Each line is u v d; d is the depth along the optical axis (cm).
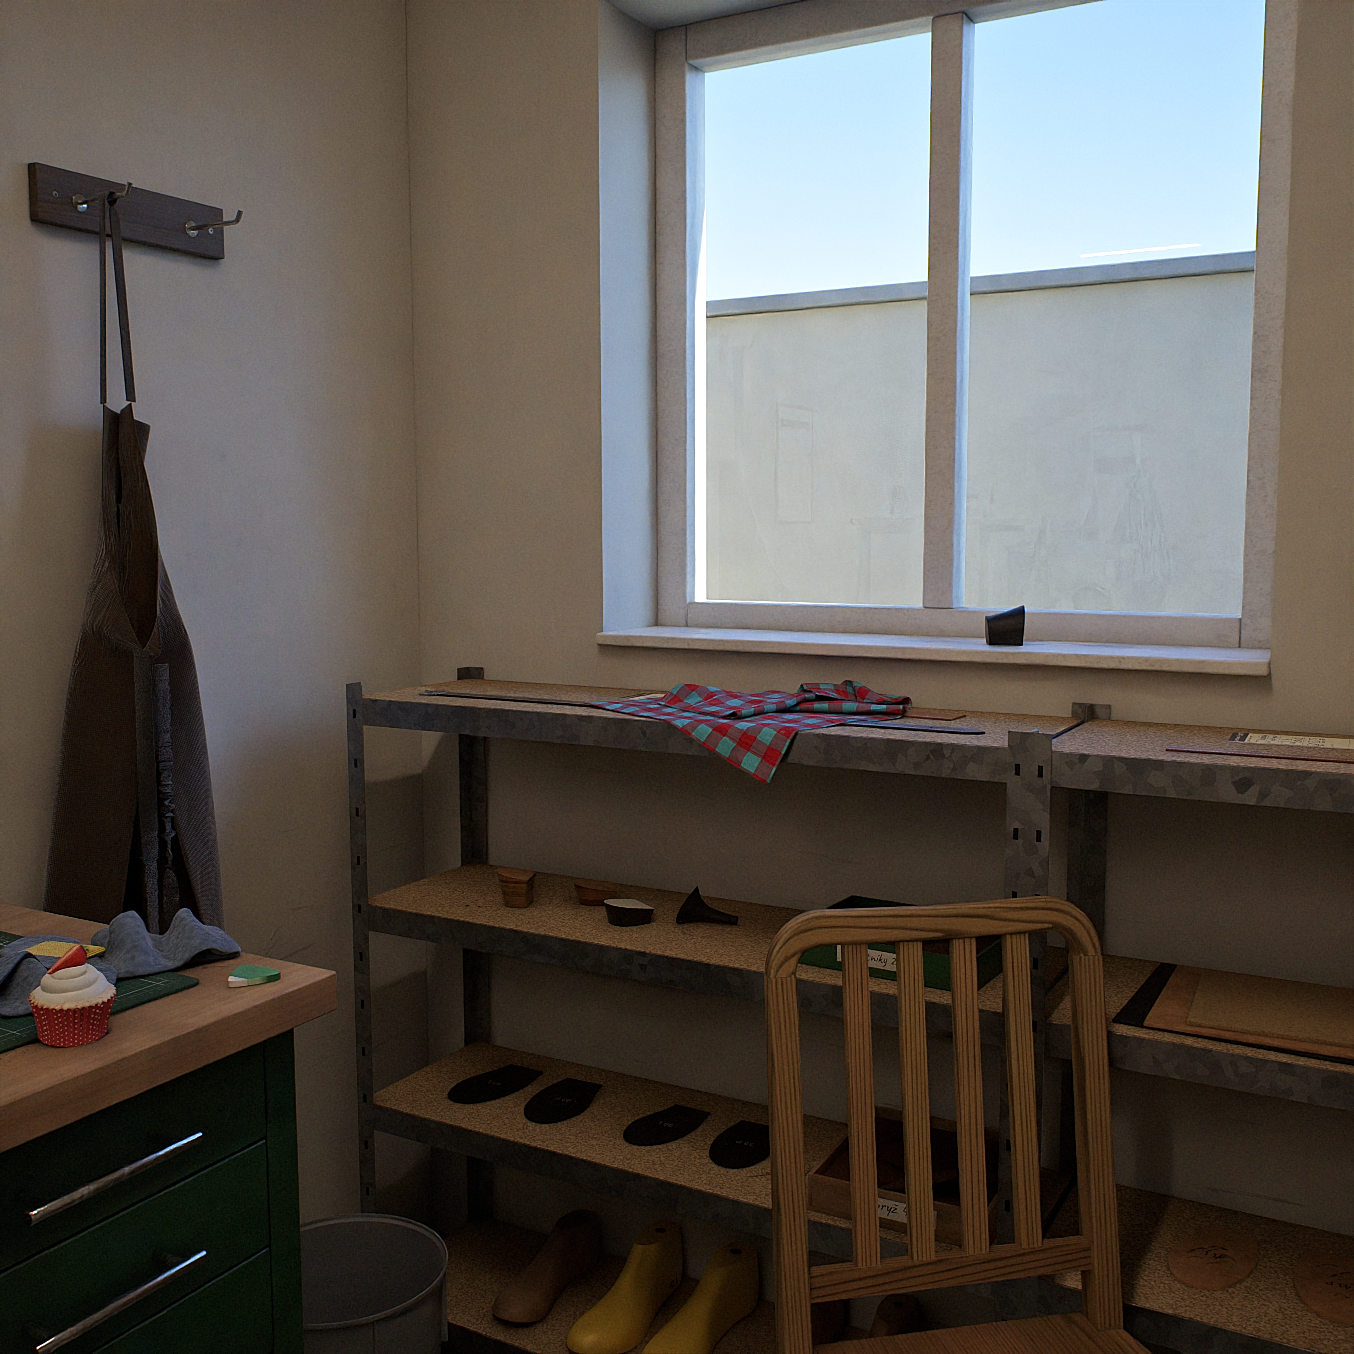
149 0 188.5
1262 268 187.9
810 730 176.4
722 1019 220.7
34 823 179.4
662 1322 214.2
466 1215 250.9
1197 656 180.7
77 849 175.1
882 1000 173.5
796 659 208.5
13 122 172.0
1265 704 176.9
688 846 220.8
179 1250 126.3
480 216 229.2
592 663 226.5
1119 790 156.8
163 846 184.9
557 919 205.9
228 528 205.0
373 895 236.5
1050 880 192.6
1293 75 183.9
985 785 195.9
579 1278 226.8
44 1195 113.8
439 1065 233.4
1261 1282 165.9
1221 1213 182.6
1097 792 187.6
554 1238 223.9
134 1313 122.3
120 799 175.5
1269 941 179.3
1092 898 189.2
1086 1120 155.6
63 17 177.3
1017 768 162.1
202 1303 129.0
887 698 197.4
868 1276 150.0
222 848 207.0
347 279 223.9
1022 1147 154.6
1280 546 174.3
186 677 181.6
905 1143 152.8
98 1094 114.3
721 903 214.4
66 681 182.5
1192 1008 163.0
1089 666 184.9
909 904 197.0
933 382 212.2
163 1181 124.3
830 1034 211.5
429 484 239.6
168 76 191.8
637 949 191.2
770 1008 149.3
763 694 199.2
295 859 220.1
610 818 227.6
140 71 187.8
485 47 225.7
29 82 173.7
